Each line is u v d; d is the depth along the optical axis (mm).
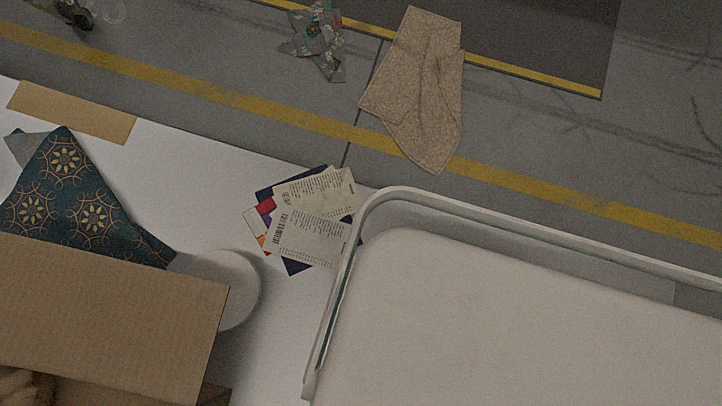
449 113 1673
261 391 613
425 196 442
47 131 689
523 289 314
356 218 430
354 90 1690
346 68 1710
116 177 677
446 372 300
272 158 691
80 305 479
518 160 1641
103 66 1686
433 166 1623
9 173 675
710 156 1662
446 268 316
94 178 657
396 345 303
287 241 658
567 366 302
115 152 686
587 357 304
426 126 1637
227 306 595
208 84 1680
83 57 1692
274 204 672
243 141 1633
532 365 302
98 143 689
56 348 470
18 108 698
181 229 662
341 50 1724
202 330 476
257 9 1758
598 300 313
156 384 464
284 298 642
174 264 650
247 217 667
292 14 1739
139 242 637
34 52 1692
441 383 298
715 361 306
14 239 493
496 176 1624
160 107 1655
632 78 1728
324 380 302
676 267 431
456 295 311
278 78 1693
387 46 1735
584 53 1743
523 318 309
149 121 699
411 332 305
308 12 1749
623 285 658
